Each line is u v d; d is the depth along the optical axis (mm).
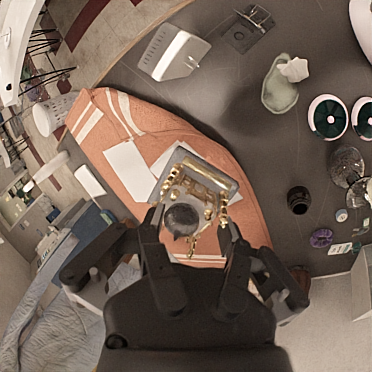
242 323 54
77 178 690
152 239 98
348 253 377
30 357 98
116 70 310
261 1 127
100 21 823
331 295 425
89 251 75
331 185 291
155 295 59
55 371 120
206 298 66
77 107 421
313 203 341
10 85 566
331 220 343
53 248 1596
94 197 759
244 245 109
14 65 445
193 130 315
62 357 167
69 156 607
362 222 290
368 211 263
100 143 487
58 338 196
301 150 283
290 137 278
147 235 101
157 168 462
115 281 388
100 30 894
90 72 1236
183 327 50
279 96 239
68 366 154
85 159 585
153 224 115
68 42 1010
